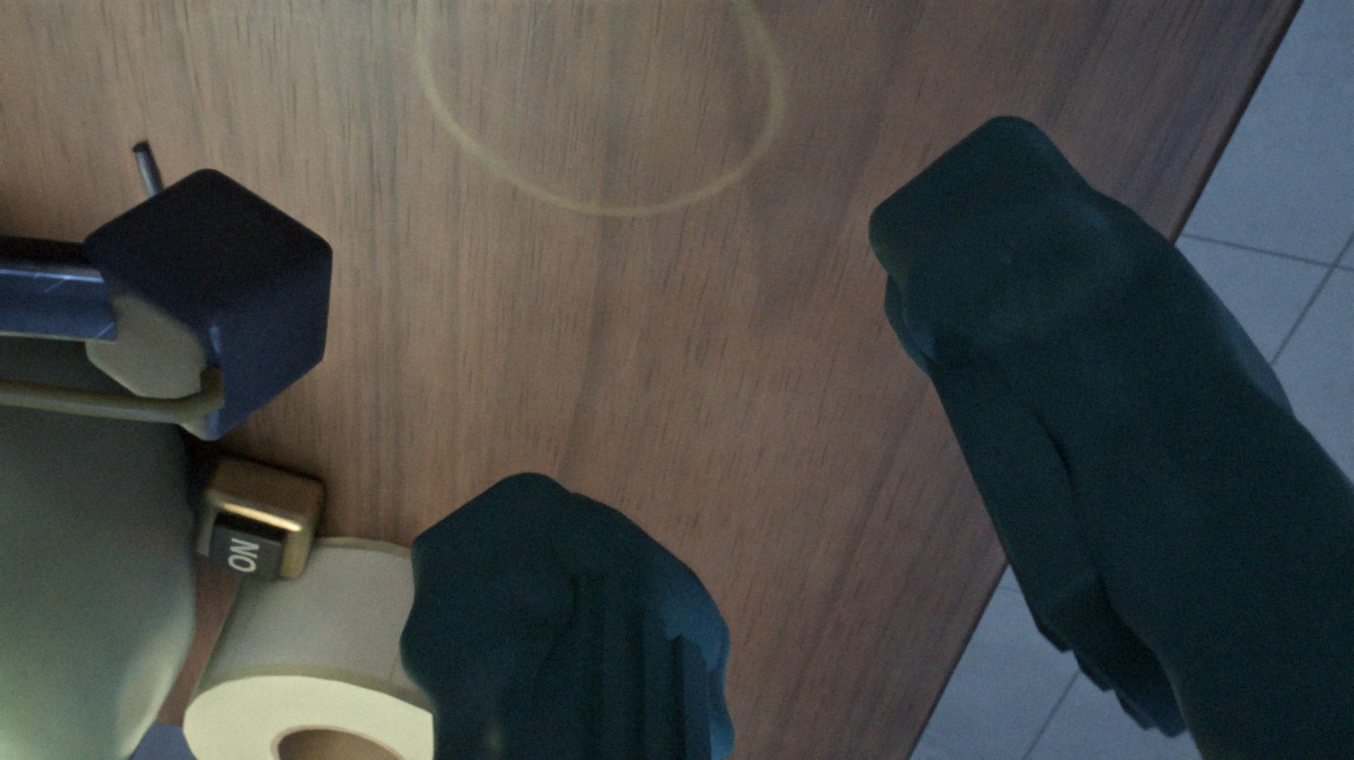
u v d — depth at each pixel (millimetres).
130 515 423
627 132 367
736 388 425
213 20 363
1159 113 342
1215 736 88
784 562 478
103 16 367
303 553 482
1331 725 83
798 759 559
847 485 447
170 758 1500
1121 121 345
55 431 420
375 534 499
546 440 453
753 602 495
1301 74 1402
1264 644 88
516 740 126
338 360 441
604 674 127
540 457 459
